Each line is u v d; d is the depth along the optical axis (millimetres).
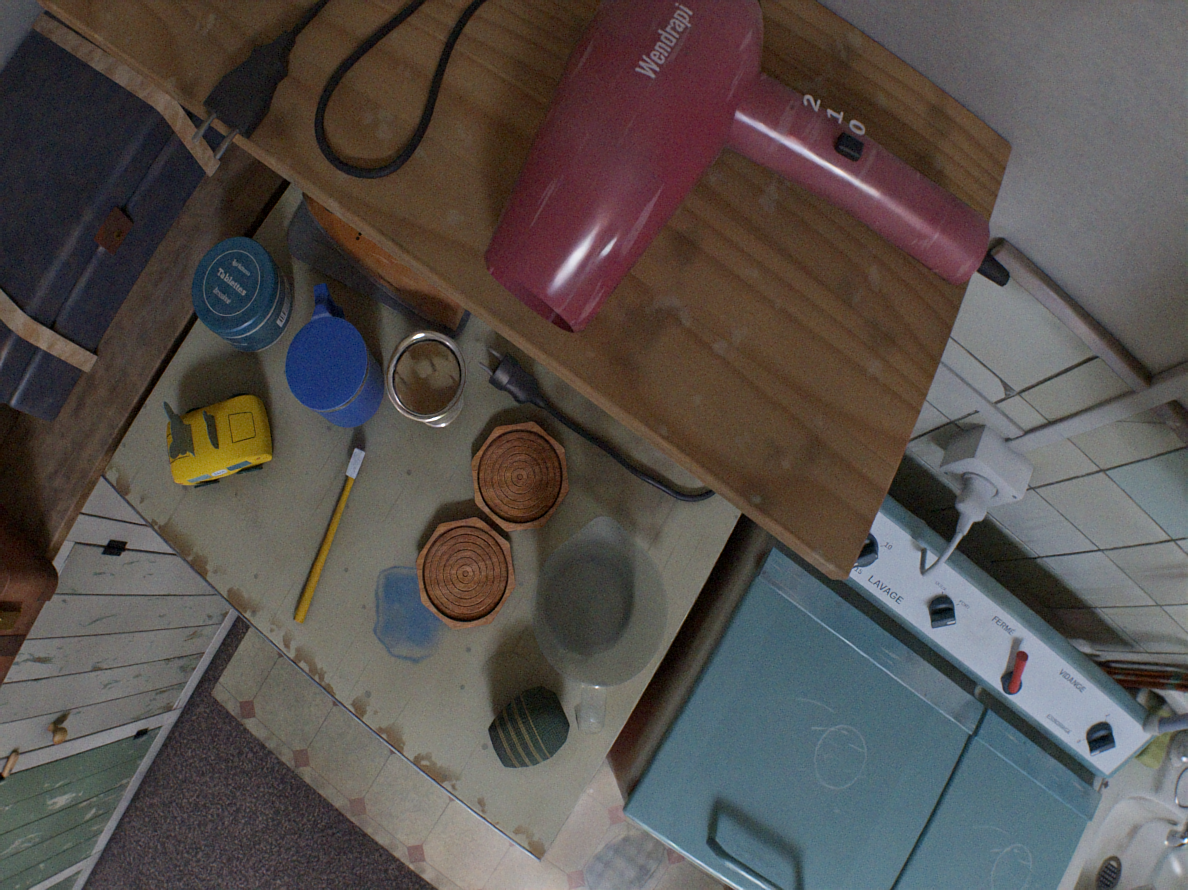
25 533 782
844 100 359
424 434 775
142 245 817
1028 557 710
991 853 627
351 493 763
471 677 717
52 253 698
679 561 736
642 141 278
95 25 390
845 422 321
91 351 814
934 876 627
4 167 729
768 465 318
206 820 1463
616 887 1409
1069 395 466
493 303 339
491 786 691
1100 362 414
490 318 340
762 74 299
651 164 281
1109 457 478
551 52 370
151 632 1193
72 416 813
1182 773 660
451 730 705
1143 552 528
